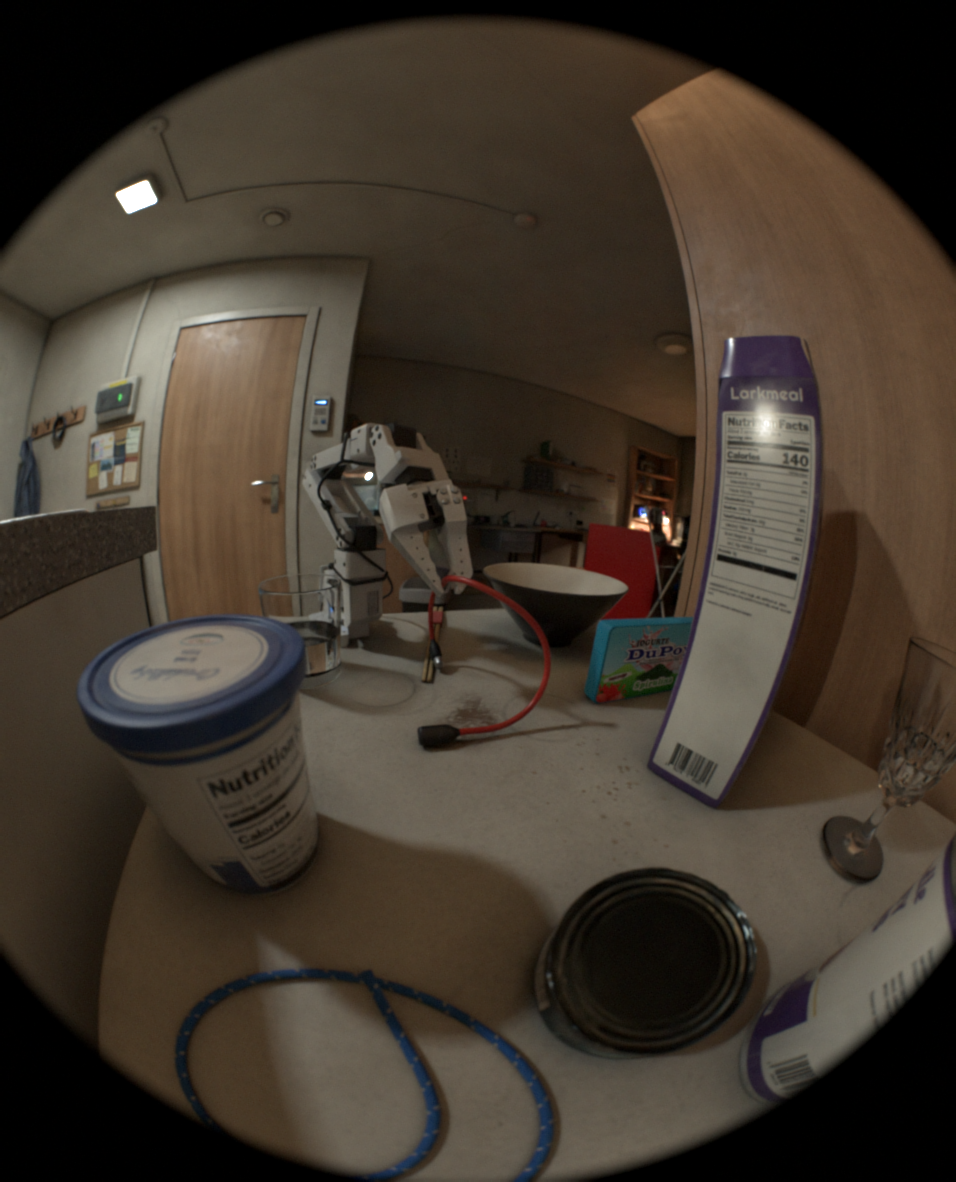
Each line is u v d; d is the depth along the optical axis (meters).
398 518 0.269
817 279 0.118
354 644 0.389
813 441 0.099
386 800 0.175
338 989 0.064
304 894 0.105
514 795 0.188
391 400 3.032
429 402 3.169
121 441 1.072
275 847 0.096
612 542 2.588
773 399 0.111
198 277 0.903
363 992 0.065
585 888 0.121
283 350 1.327
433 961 0.085
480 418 3.405
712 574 0.164
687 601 0.435
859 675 0.192
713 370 0.326
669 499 4.382
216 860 0.080
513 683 0.329
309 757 0.200
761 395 0.116
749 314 0.237
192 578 1.496
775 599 0.132
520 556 4.055
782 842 0.116
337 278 1.261
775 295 0.187
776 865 0.102
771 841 0.120
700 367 0.345
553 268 1.341
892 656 0.154
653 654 0.296
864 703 0.181
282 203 0.634
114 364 0.871
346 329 1.406
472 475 3.569
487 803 0.180
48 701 0.070
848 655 0.208
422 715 0.266
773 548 0.130
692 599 0.424
